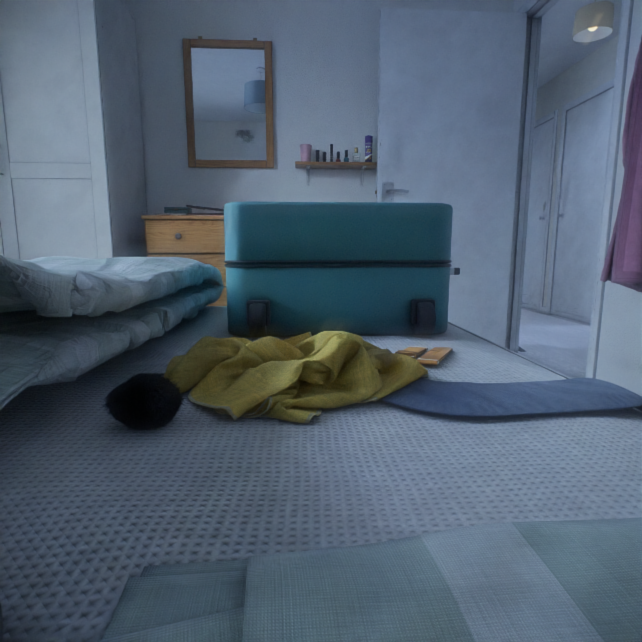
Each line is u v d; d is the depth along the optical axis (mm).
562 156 4402
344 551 186
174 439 329
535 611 153
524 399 400
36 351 340
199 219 2376
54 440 324
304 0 2639
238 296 702
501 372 505
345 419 376
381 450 317
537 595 160
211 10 2618
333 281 704
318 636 140
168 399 345
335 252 697
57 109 2111
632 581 167
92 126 2128
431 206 694
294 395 407
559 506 245
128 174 2450
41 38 2060
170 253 2408
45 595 180
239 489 262
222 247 2399
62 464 289
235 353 451
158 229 2364
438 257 709
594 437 337
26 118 2110
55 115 2115
